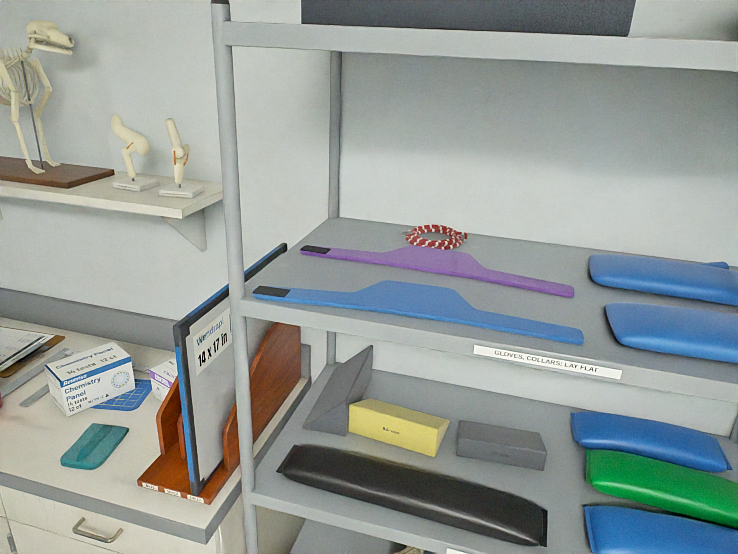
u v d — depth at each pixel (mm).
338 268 1022
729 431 1264
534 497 1064
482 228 1245
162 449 1190
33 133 1487
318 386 1373
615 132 1099
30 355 1557
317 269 1014
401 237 1200
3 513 1269
